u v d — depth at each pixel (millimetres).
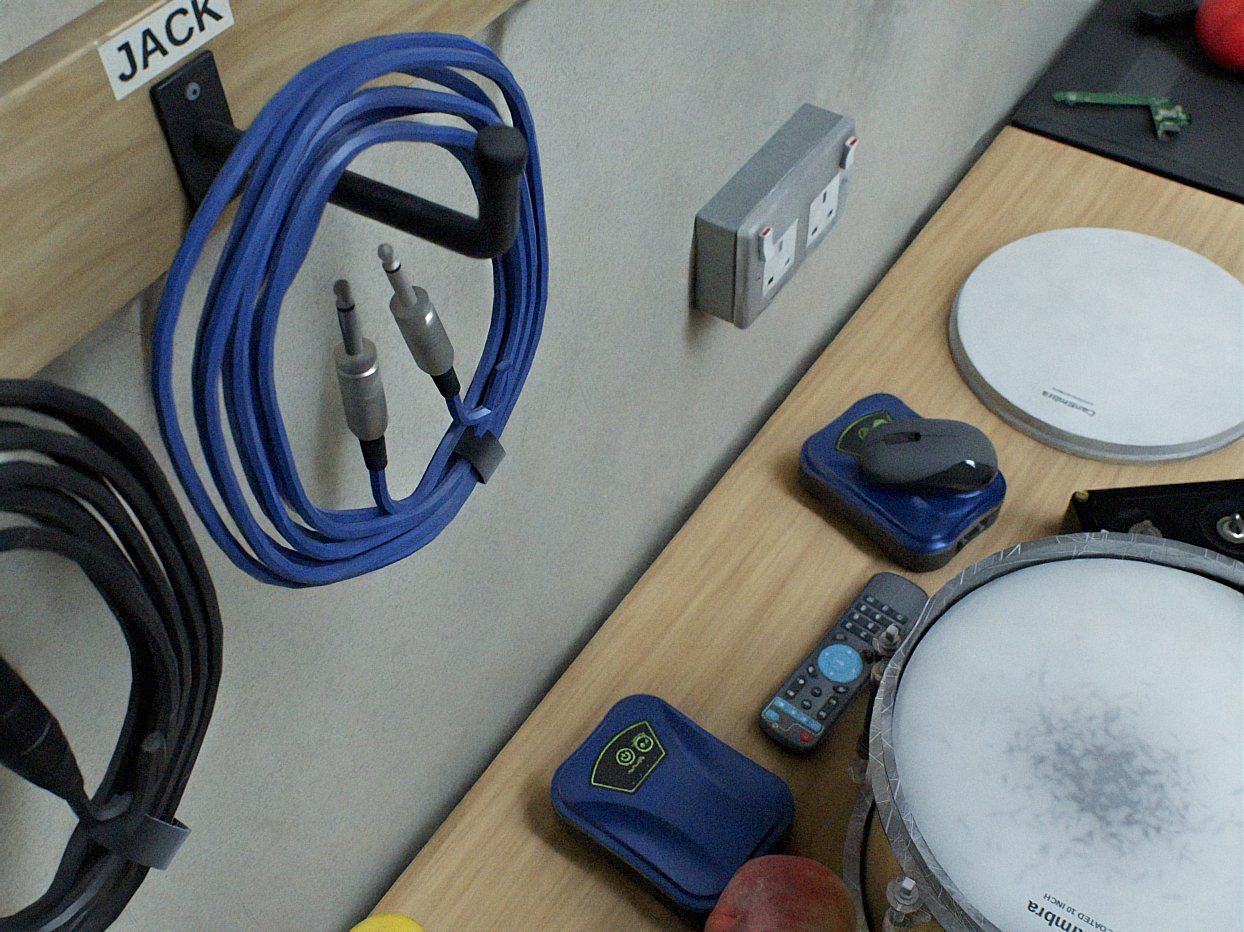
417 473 713
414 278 637
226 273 400
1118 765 686
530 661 948
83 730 571
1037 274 1171
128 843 447
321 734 743
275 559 464
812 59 924
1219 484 982
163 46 434
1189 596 751
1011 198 1273
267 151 395
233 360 407
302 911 813
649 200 807
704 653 960
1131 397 1074
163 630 423
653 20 723
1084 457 1065
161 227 466
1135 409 1066
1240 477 1047
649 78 746
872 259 1228
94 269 449
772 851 851
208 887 710
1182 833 661
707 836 827
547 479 849
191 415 546
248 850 729
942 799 677
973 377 1115
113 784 452
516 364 554
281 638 670
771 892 754
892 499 996
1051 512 1031
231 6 451
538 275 541
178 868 678
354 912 876
